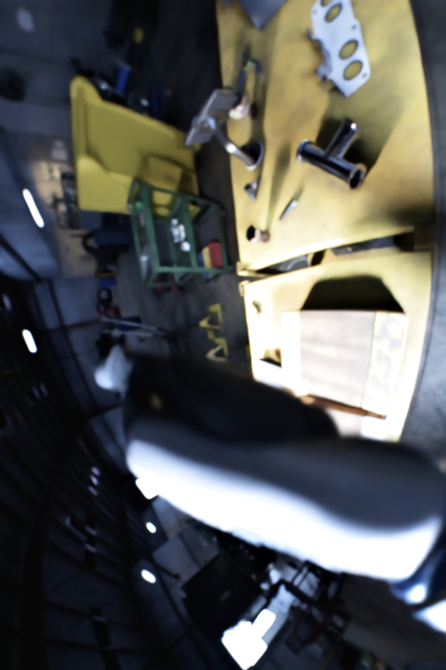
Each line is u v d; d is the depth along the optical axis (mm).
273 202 332
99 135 625
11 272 6362
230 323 2080
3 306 5890
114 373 88
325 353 335
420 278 230
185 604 4555
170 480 57
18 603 2162
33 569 3164
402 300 264
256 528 52
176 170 1148
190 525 13402
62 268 5822
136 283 4519
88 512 3712
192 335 2918
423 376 956
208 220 1429
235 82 202
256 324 537
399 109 118
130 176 918
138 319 5422
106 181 854
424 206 178
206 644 6143
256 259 437
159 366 76
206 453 55
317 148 198
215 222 1384
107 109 549
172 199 1352
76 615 3683
